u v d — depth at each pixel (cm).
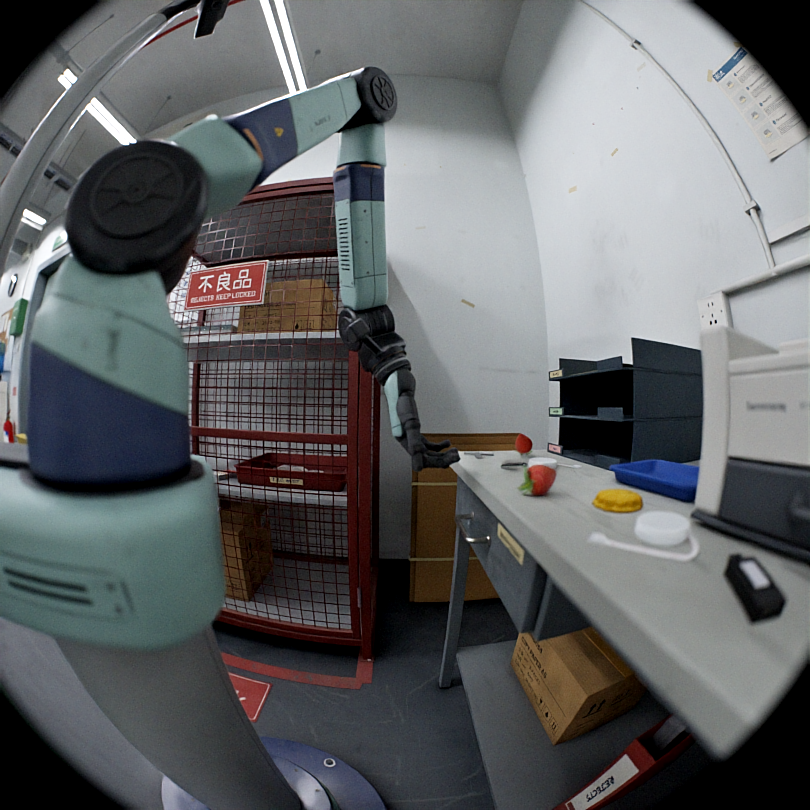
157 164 12.8
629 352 77.5
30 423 9.0
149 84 89.3
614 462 40.5
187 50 75.2
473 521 48.8
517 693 44.6
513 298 136.5
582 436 65.1
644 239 62.8
